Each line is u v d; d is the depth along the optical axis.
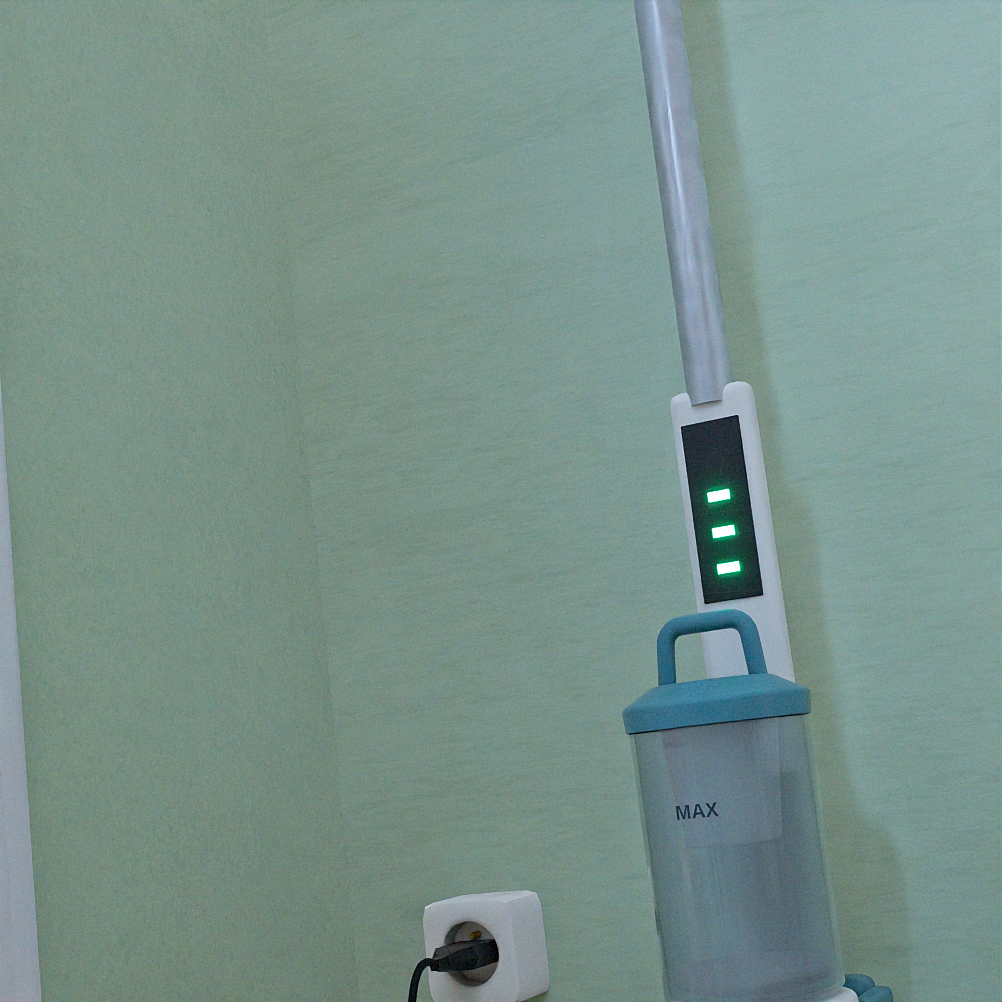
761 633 0.868
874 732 0.936
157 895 0.916
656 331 1.022
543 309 1.060
